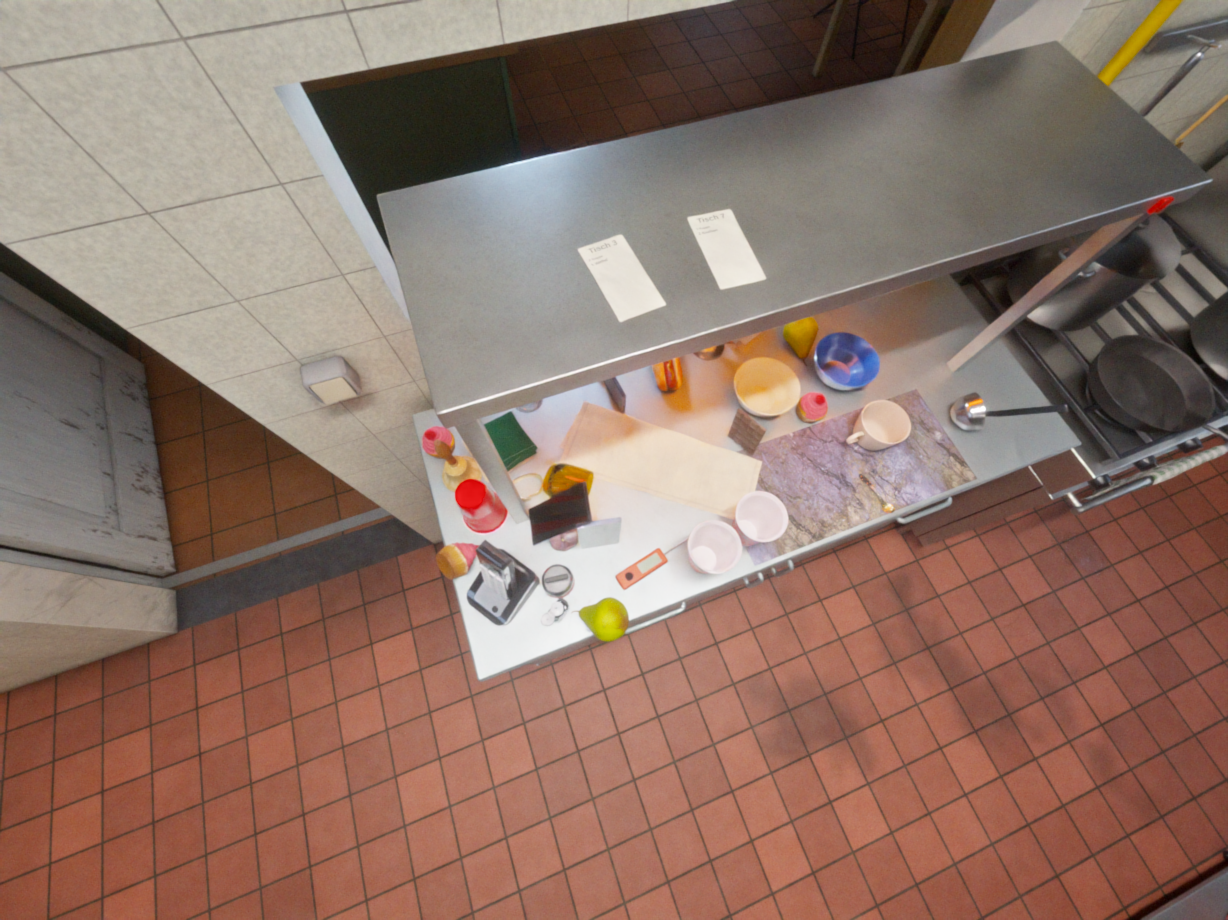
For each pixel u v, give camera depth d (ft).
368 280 2.499
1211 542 6.704
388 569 6.239
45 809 5.204
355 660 5.833
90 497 5.414
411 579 6.201
